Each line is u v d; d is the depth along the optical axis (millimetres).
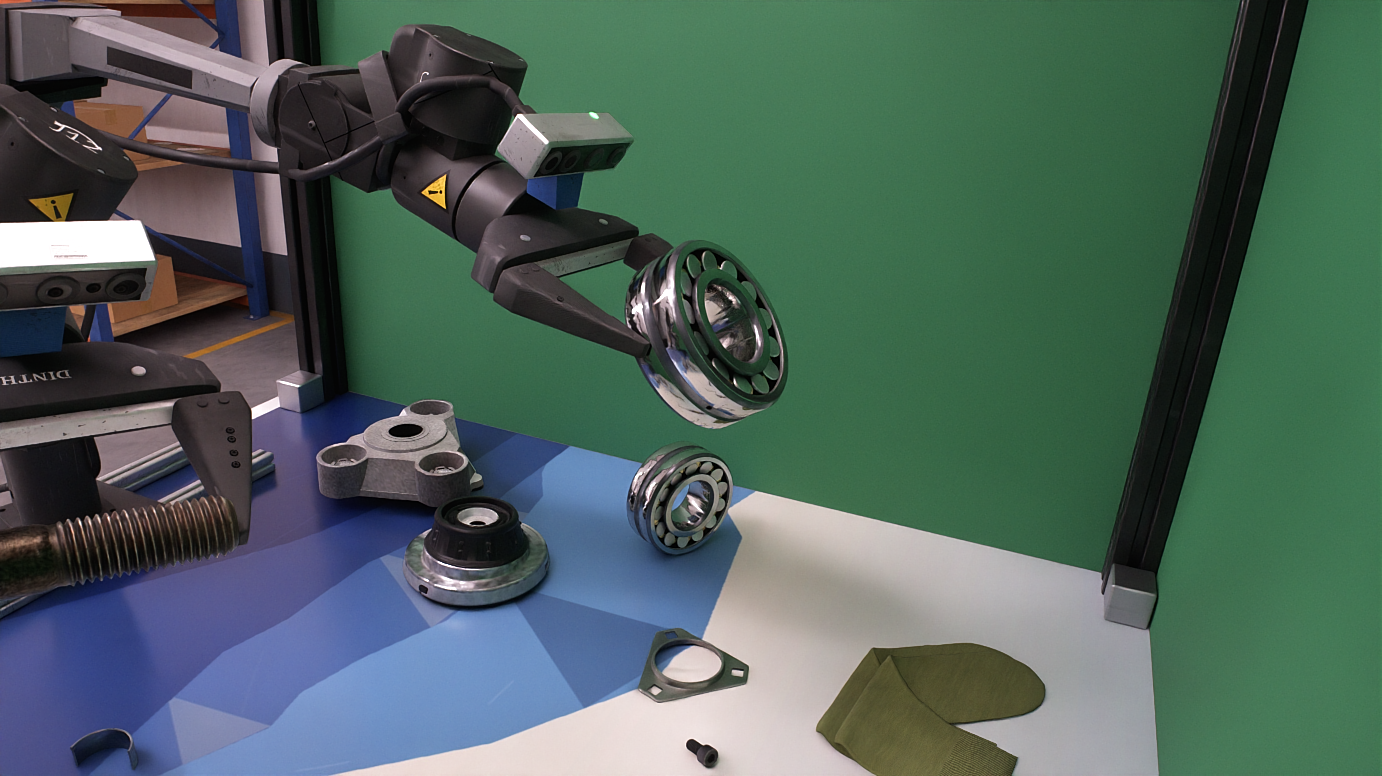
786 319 888
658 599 777
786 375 515
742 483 968
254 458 933
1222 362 693
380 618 731
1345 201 456
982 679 693
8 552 292
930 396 857
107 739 579
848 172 818
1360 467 369
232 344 3663
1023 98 742
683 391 469
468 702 649
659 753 614
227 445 378
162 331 3762
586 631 732
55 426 355
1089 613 787
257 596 747
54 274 336
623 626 741
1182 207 722
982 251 795
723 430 955
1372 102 438
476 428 1069
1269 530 481
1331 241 469
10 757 567
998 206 778
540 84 906
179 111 3922
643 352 462
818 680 691
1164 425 744
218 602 736
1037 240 774
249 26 3620
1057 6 710
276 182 3831
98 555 308
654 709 653
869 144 802
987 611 784
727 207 873
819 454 922
